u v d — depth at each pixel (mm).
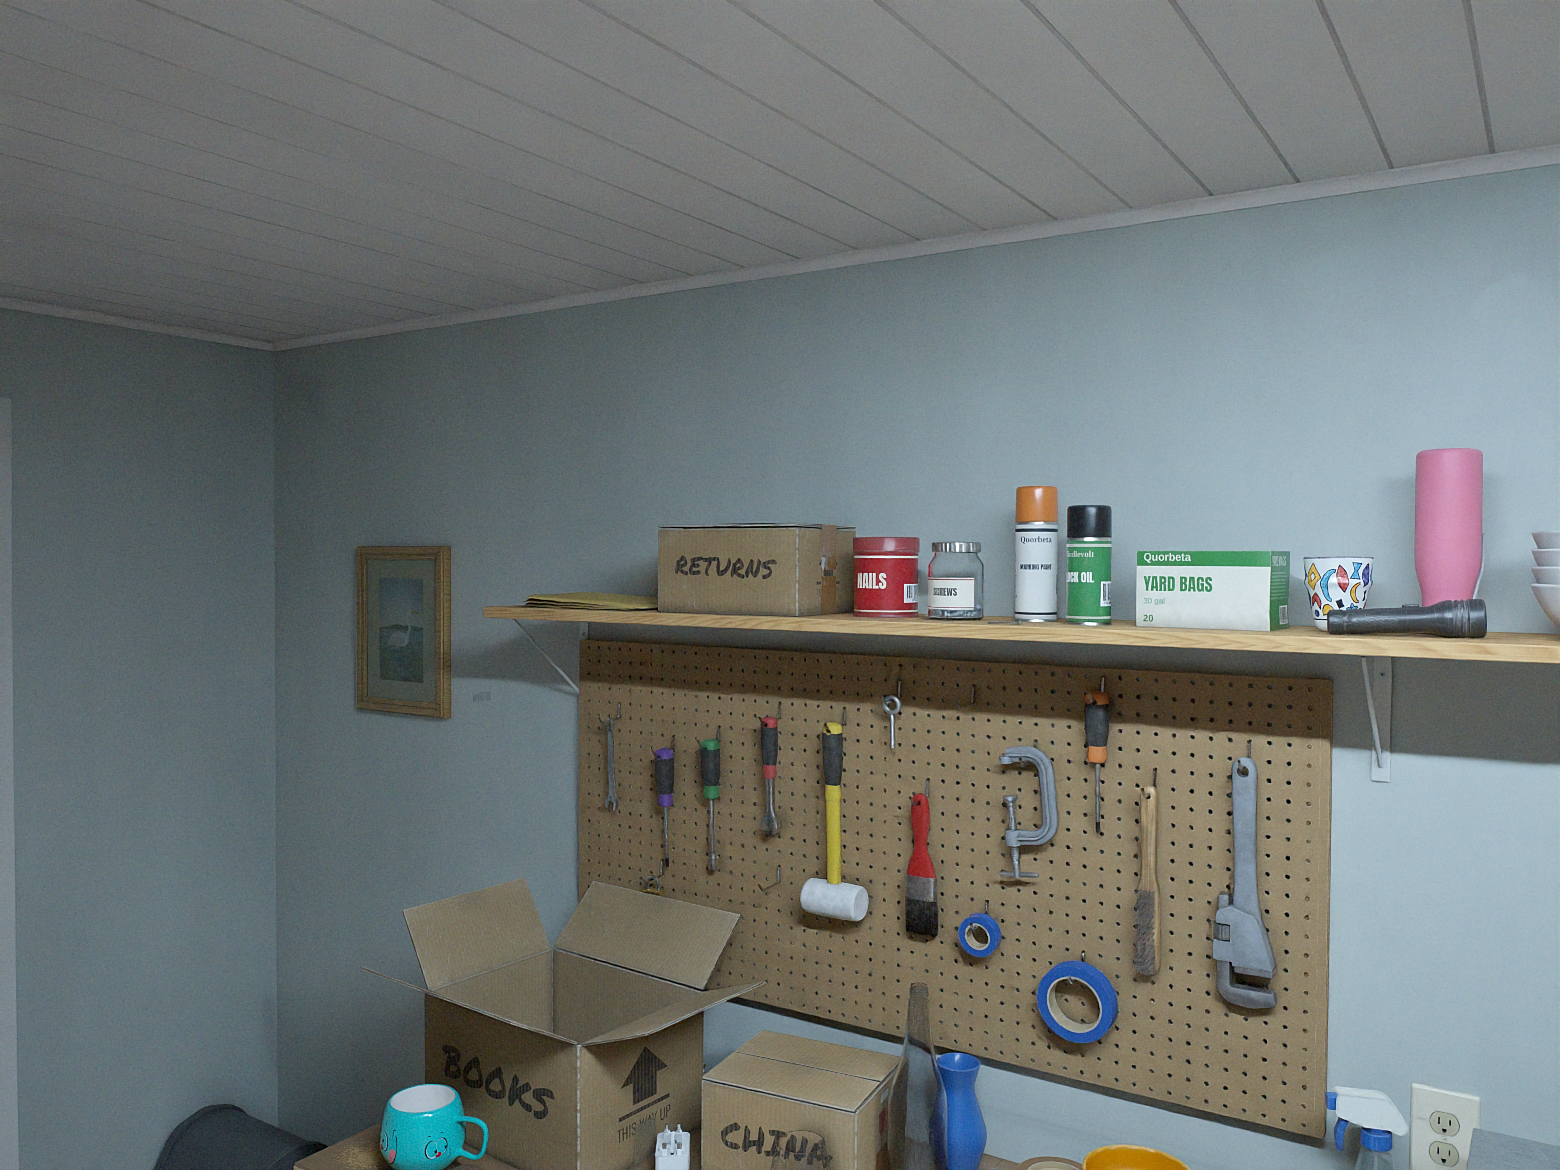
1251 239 1652
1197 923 1680
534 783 2404
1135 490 1744
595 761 2283
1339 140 1438
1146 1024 1721
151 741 2612
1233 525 1670
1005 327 1849
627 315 2257
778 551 1818
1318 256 1606
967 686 1865
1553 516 1465
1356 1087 1593
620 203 1712
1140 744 1720
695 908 2094
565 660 2354
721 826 2125
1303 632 1469
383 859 2657
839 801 1952
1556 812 1467
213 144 1468
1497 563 1498
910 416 1939
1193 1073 1685
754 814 2086
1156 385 1725
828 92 1300
